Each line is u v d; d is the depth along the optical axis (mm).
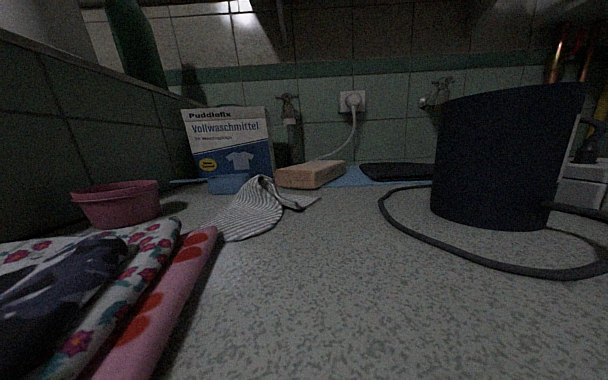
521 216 146
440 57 520
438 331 77
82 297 73
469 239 143
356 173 437
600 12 442
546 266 111
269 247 147
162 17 496
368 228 170
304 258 130
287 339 77
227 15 494
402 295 95
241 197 251
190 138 406
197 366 69
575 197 174
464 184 159
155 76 394
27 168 189
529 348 69
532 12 491
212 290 105
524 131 131
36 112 199
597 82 537
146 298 88
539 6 478
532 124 128
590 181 165
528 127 129
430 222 175
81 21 271
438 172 182
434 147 590
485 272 108
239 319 87
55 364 55
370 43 511
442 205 181
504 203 147
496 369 64
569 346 69
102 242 100
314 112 561
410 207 216
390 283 104
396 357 69
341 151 594
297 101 552
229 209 229
